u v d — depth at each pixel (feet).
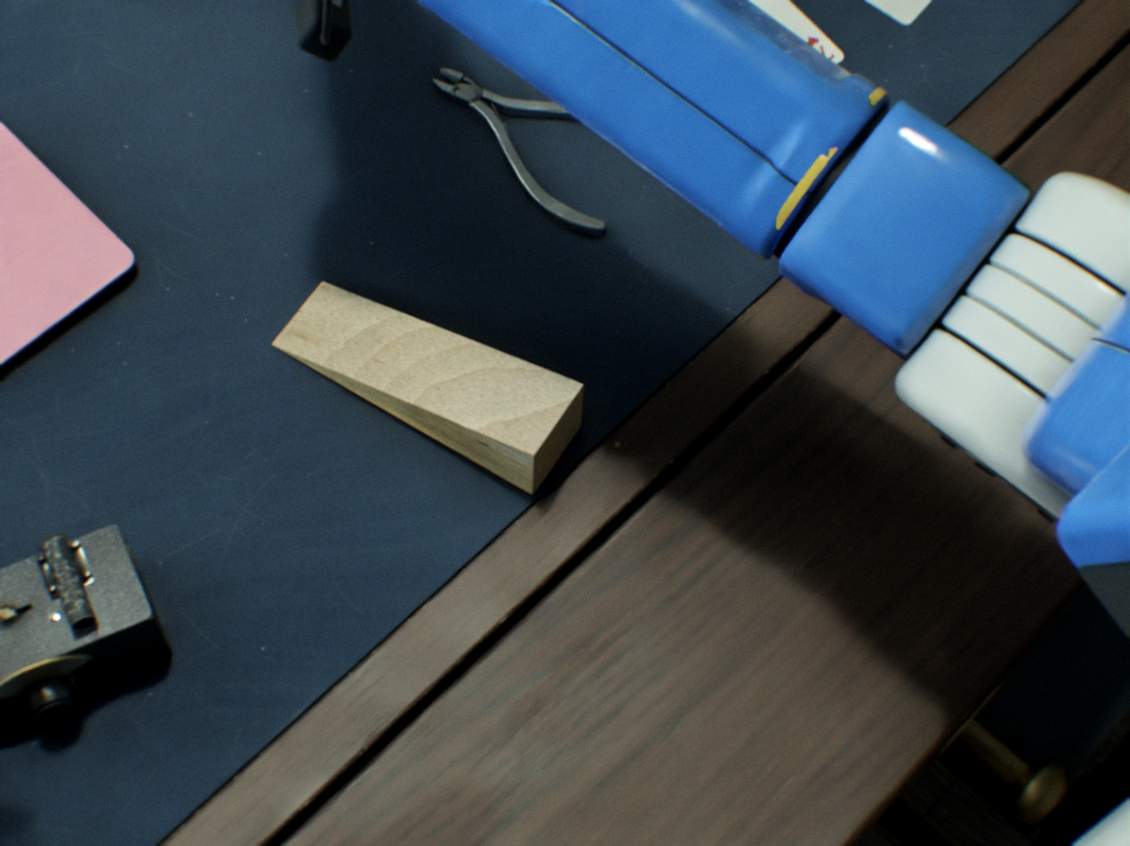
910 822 4.055
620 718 2.249
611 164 2.671
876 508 2.403
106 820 2.166
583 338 2.521
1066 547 0.781
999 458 1.626
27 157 2.602
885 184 1.753
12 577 2.173
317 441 2.430
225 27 2.780
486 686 2.264
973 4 2.847
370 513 2.379
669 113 1.828
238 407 2.452
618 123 1.851
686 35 1.801
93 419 2.436
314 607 2.311
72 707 2.169
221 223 2.600
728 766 2.222
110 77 2.726
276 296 2.541
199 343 2.500
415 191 2.637
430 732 2.233
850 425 2.464
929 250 1.739
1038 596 2.346
